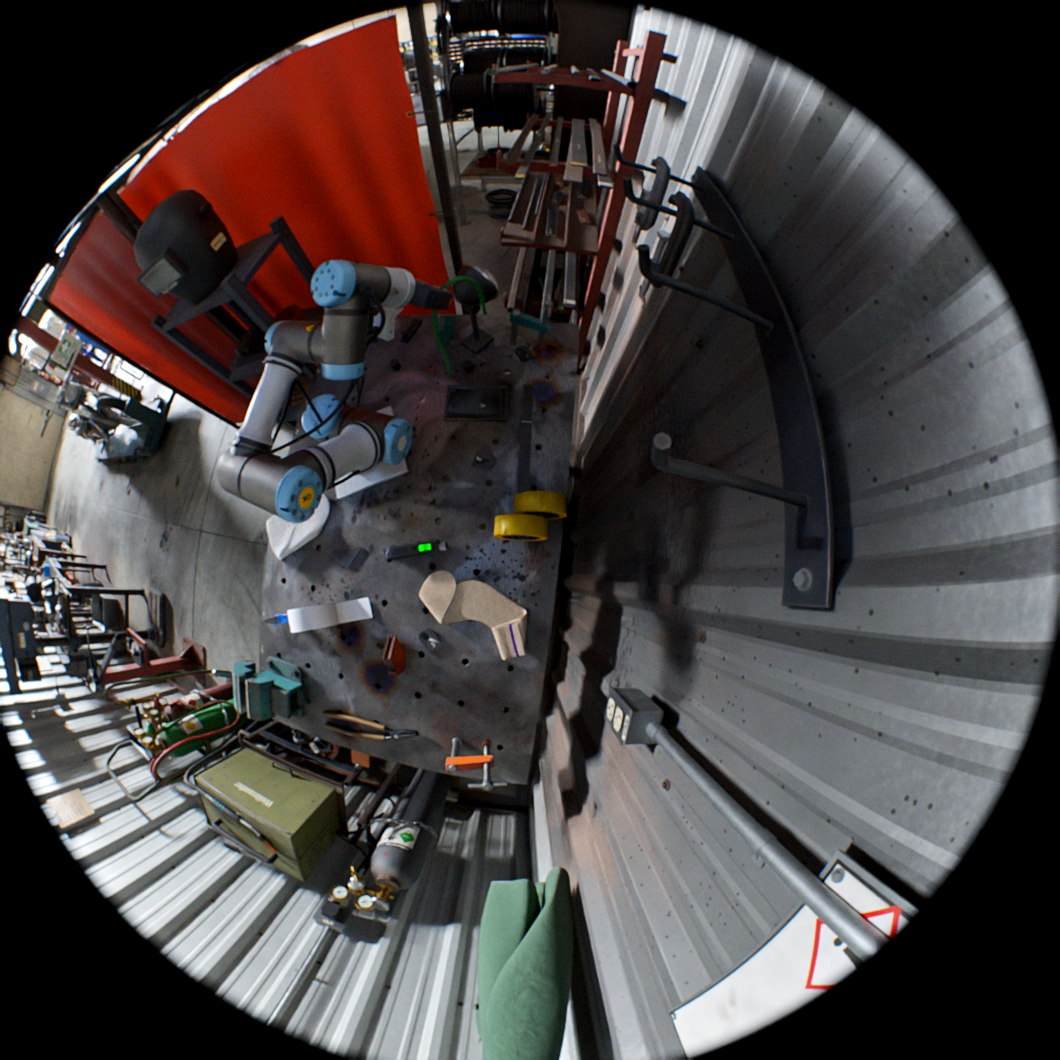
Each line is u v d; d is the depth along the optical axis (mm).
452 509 713
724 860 178
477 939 535
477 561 700
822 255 133
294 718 648
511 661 674
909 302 61
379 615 684
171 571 1574
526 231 880
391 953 386
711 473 177
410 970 331
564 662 1350
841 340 139
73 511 1644
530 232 879
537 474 723
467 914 657
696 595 362
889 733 86
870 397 133
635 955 180
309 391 754
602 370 1209
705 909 152
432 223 568
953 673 51
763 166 135
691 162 290
